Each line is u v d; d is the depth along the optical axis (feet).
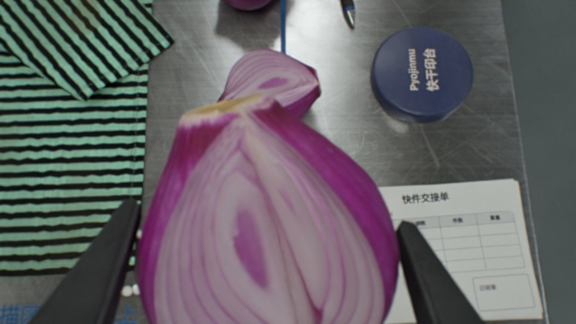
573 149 3.876
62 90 1.425
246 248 0.401
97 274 0.347
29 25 1.468
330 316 0.416
